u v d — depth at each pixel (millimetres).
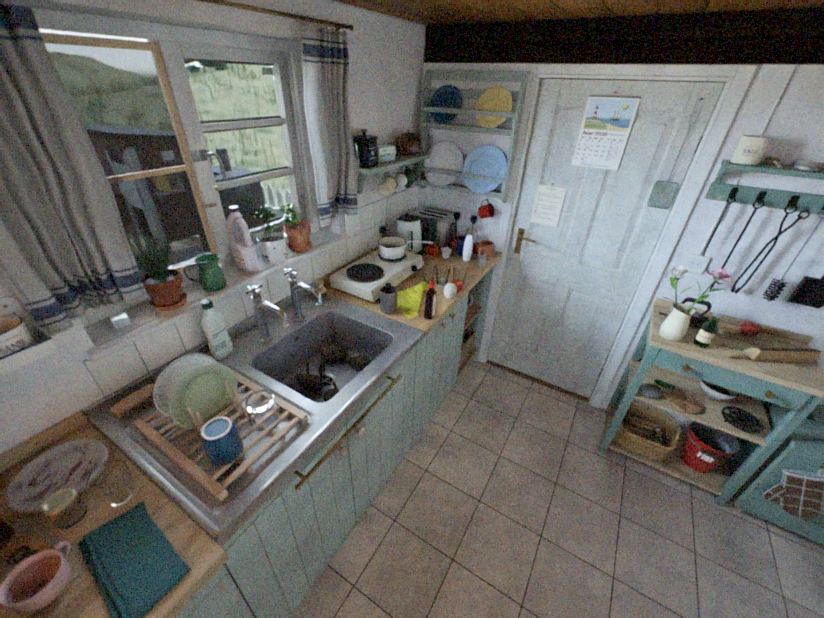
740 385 1468
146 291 1102
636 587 1465
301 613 1366
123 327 1079
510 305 2329
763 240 1507
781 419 1598
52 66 739
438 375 1906
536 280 2164
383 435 1501
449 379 2116
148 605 670
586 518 1694
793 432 1508
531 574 1495
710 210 1553
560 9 1353
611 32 1474
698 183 1524
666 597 1439
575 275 2020
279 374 1418
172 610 680
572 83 1634
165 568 724
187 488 874
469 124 1921
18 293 802
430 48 1863
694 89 1435
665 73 1425
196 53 1146
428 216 2095
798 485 1499
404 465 1903
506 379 2479
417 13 1513
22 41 685
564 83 1650
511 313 2356
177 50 1068
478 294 2351
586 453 1994
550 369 2389
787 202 1405
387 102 1759
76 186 838
